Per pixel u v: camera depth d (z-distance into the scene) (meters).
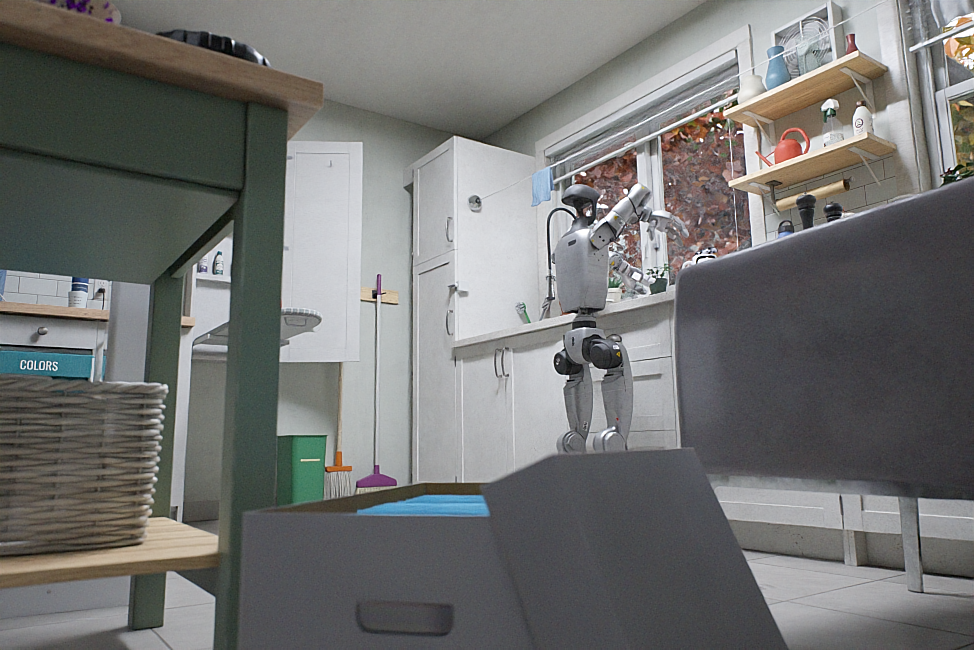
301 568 0.679
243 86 1.021
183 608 1.649
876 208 1.148
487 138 4.964
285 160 1.079
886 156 2.683
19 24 0.869
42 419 1.009
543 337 3.306
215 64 0.998
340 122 4.430
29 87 0.909
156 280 1.573
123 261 1.405
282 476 3.767
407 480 4.329
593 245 2.607
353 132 4.471
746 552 2.362
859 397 1.137
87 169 0.951
